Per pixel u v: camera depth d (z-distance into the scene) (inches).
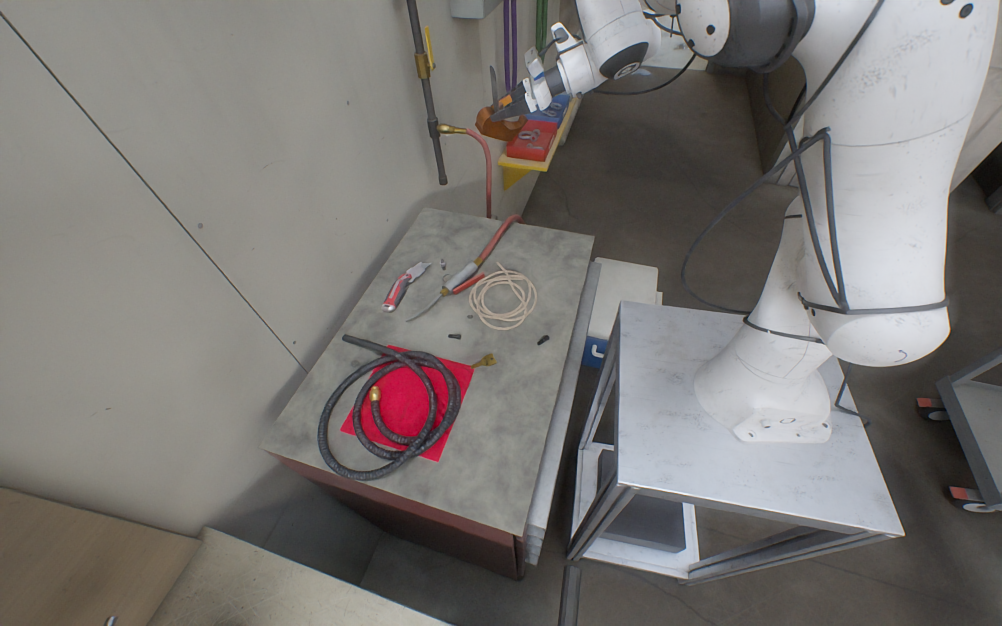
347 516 46.39
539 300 34.65
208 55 21.07
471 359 31.05
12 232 15.48
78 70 16.33
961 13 10.08
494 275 36.72
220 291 24.61
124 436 20.98
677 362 30.32
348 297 37.63
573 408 69.03
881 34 10.86
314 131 29.28
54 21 15.39
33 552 17.63
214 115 22.03
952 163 12.90
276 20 24.46
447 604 52.23
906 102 11.46
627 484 25.07
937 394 68.60
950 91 11.13
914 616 50.01
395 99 38.31
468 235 40.40
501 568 43.10
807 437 26.06
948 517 56.79
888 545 54.87
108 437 20.25
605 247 94.58
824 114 13.08
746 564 36.23
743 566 36.99
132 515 22.25
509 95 32.84
